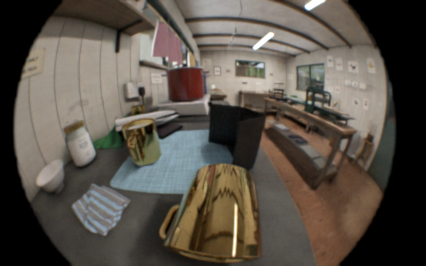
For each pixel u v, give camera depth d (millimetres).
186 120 507
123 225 91
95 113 330
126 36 410
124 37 398
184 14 1263
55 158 124
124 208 118
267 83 3736
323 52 1348
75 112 226
